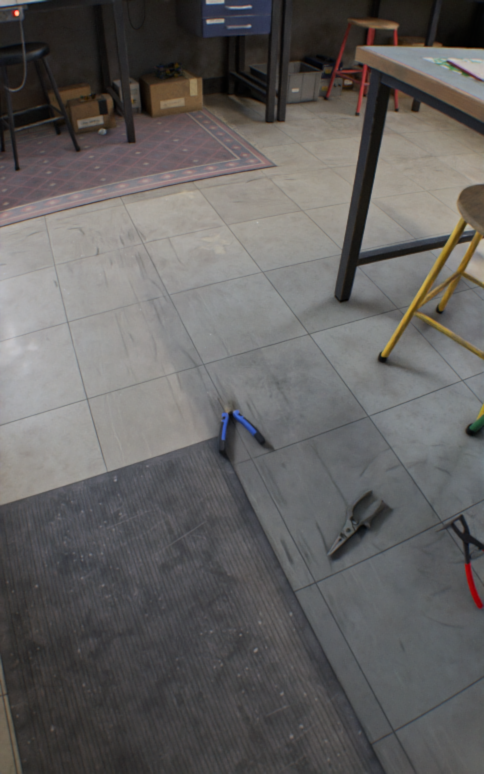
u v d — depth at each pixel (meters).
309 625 0.902
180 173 2.133
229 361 1.368
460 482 1.117
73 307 1.516
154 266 1.659
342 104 2.893
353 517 1.061
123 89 2.162
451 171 2.270
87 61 2.526
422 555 0.998
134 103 2.635
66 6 1.791
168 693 0.812
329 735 0.762
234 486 1.108
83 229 1.825
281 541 1.024
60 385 1.302
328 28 2.891
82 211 1.919
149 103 2.611
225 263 1.673
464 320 1.505
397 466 1.149
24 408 1.247
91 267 1.657
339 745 0.751
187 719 0.782
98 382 1.311
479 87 0.823
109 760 0.727
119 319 1.479
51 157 2.295
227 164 2.200
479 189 1.071
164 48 2.640
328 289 1.588
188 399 1.277
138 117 2.657
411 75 0.884
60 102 2.137
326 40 2.952
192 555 0.997
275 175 2.139
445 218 1.938
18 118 2.602
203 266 1.660
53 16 2.273
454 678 0.824
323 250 1.738
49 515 1.046
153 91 2.529
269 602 0.933
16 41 2.289
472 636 0.877
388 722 0.777
